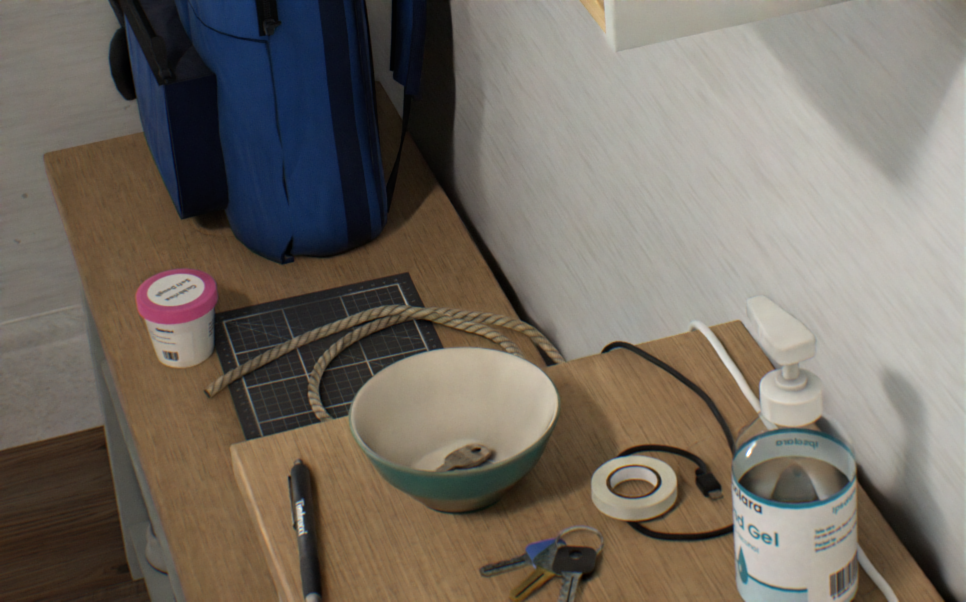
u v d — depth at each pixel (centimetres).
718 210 170.1
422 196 240.3
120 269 233.7
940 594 146.1
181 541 200.2
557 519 148.3
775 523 135.1
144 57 231.7
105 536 278.4
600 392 158.3
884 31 136.8
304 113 224.6
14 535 279.8
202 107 226.9
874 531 145.3
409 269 230.0
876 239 144.1
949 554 143.5
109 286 231.5
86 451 291.5
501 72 219.0
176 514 203.1
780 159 156.5
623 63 184.0
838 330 153.0
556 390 149.9
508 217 227.5
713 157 168.8
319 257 232.9
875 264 145.1
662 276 185.7
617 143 189.7
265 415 212.6
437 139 249.1
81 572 273.6
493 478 145.2
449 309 222.5
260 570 196.5
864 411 151.7
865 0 138.4
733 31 159.9
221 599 194.0
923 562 147.6
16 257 284.7
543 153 211.1
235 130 226.7
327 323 223.3
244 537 200.0
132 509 267.8
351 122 227.0
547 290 219.4
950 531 142.7
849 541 136.9
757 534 136.1
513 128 219.1
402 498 151.0
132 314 227.4
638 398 157.4
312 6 220.4
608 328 202.9
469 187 240.0
